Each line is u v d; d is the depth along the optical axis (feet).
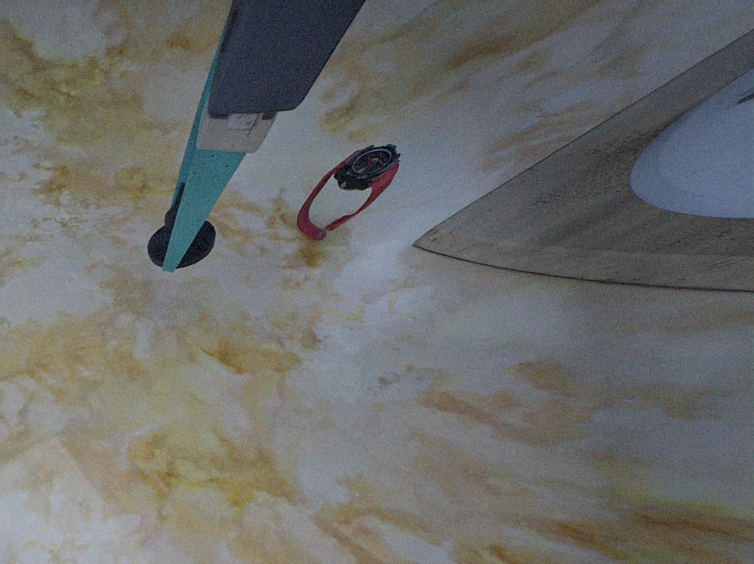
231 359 1.196
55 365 1.179
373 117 1.563
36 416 1.112
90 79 1.725
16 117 1.645
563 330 1.212
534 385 1.154
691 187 1.255
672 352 1.174
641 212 1.268
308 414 1.126
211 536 0.988
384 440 1.097
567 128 1.447
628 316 1.216
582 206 1.293
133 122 1.640
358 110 1.582
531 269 1.278
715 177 1.248
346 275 1.329
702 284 1.223
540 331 1.214
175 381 1.163
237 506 1.019
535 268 1.275
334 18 0.593
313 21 0.592
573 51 1.533
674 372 1.155
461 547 0.991
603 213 1.279
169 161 1.556
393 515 1.015
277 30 0.594
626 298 1.235
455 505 1.030
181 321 1.249
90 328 1.234
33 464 1.056
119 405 1.129
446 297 1.276
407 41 1.645
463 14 1.642
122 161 1.555
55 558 0.962
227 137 0.690
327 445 1.089
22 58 1.756
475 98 1.531
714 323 1.197
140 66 1.742
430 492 1.041
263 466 1.062
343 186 1.261
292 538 0.988
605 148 1.349
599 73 1.495
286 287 1.312
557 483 1.056
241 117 0.646
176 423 1.109
